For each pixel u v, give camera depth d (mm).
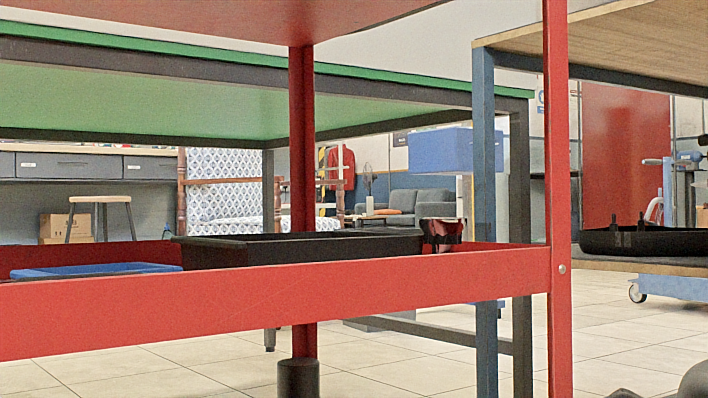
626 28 1168
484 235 1281
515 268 671
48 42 1073
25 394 2145
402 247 776
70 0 847
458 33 1571
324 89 1374
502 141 3619
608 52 1352
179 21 948
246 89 1545
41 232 4220
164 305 467
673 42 1275
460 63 1573
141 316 458
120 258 942
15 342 413
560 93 710
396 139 10269
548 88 702
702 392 1355
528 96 1718
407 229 3178
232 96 1639
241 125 2217
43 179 3747
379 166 10597
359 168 11004
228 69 1252
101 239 4563
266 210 2721
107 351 2781
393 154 10328
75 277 522
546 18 737
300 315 529
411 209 9569
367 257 752
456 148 3426
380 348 2769
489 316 1281
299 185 1113
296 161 1111
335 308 548
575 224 6813
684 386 1430
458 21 1571
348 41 1390
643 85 1603
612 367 2397
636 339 2884
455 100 1585
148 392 2150
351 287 557
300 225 1113
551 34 703
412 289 595
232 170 3628
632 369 2365
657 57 1405
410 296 593
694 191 7050
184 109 1843
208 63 1229
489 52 1291
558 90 708
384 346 2808
